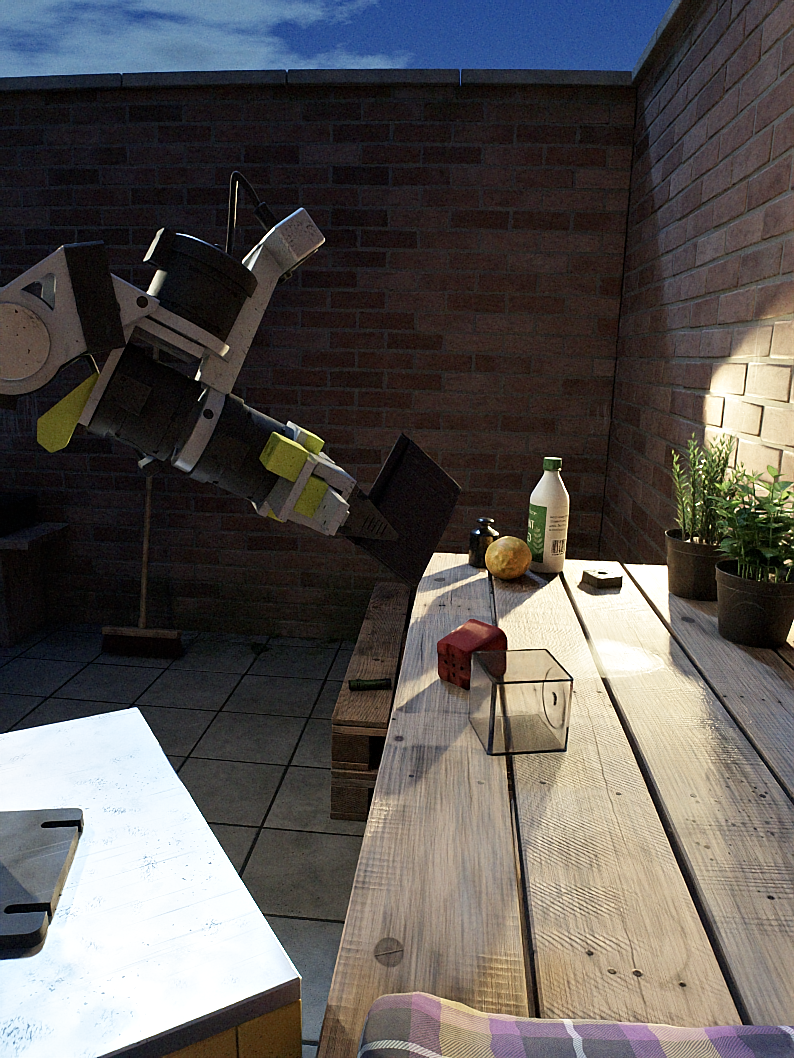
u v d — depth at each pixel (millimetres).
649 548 2233
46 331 410
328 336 2937
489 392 2929
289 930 1583
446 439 2983
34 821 526
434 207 2795
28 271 403
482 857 570
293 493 459
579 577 1320
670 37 2196
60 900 464
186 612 3251
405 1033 368
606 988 449
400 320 2898
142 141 2834
